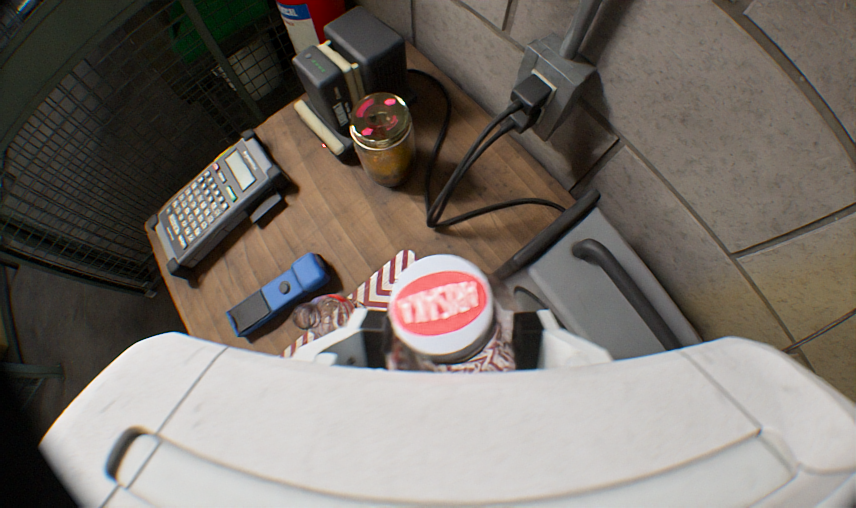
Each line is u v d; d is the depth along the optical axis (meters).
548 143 0.499
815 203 0.205
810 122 0.180
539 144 0.519
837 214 0.189
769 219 0.258
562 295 0.304
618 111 0.354
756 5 0.170
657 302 0.309
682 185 0.338
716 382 0.063
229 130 1.092
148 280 1.075
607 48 0.312
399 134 0.377
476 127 0.544
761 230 0.273
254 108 0.973
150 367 0.055
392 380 0.072
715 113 0.256
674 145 0.317
